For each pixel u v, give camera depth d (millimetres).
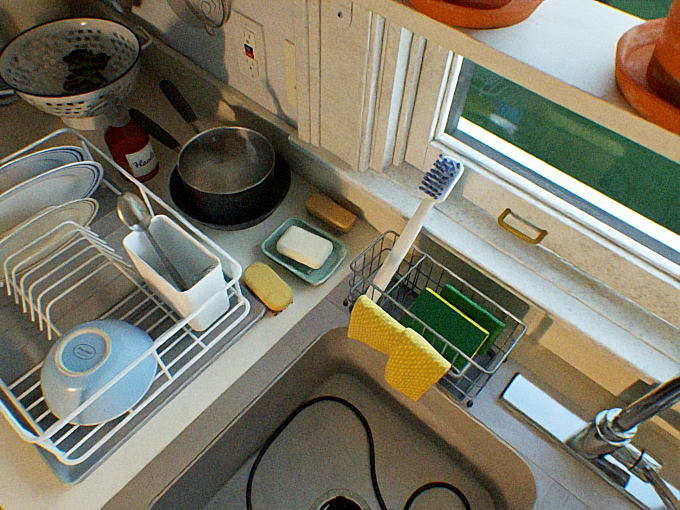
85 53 994
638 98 342
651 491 649
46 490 637
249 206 854
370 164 824
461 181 775
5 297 787
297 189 948
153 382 717
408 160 828
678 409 668
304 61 731
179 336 757
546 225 715
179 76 1048
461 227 764
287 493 817
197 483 714
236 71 926
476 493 827
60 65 1047
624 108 353
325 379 926
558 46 394
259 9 775
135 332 699
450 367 687
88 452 637
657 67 349
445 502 818
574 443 678
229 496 811
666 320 676
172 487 648
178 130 1028
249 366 742
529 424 705
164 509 671
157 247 719
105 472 652
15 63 975
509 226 723
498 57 392
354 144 782
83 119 1004
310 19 677
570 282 709
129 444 673
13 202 681
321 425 881
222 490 814
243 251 861
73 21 1026
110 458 662
